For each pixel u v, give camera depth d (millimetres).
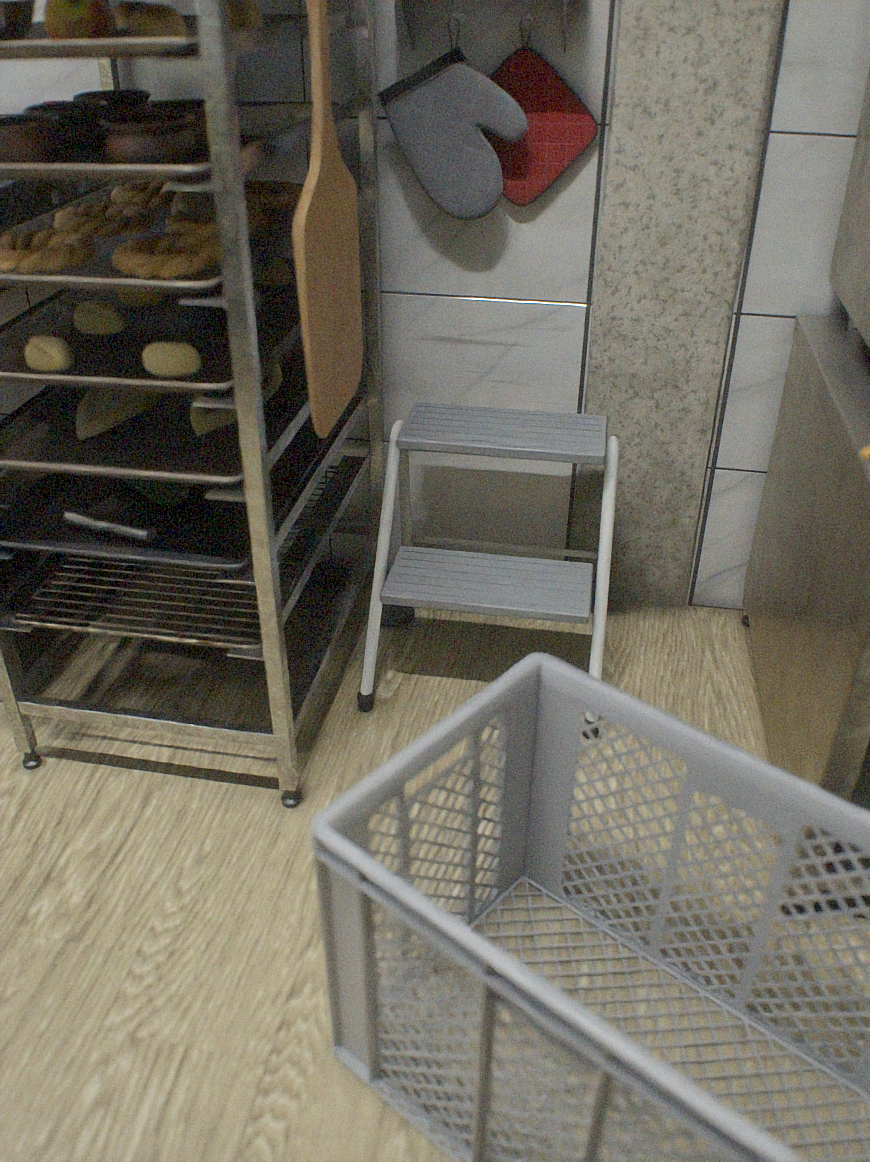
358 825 1039
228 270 1100
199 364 1278
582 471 1903
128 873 1440
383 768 1058
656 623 1981
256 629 1452
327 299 1345
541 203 1663
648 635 1946
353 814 1024
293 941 1342
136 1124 1121
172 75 1655
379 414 1882
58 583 1570
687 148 1562
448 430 1701
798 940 1338
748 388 1770
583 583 1698
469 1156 1088
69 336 1419
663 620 1990
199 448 1393
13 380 1259
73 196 1553
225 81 991
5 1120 1121
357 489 2032
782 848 1078
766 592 1715
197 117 1231
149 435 1431
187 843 1490
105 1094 1152
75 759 1645
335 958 1107
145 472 1288
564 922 1362
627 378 1790
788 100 1509
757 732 1703
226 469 1336
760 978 1288
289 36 1231
